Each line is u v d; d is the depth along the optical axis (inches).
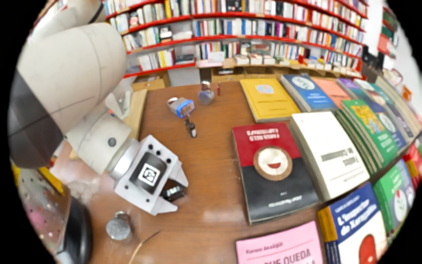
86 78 3.18
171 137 13.96
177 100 16.38
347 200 6.69
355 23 47.01
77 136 4.88
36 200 2.51
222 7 51.76
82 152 5.13
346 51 63.65
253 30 60.51
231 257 6.66
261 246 6.38
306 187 8.49
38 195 2.87
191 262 6.42
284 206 7.81
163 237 7.59
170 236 7.69
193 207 9.27
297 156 10.37
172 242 7.39
